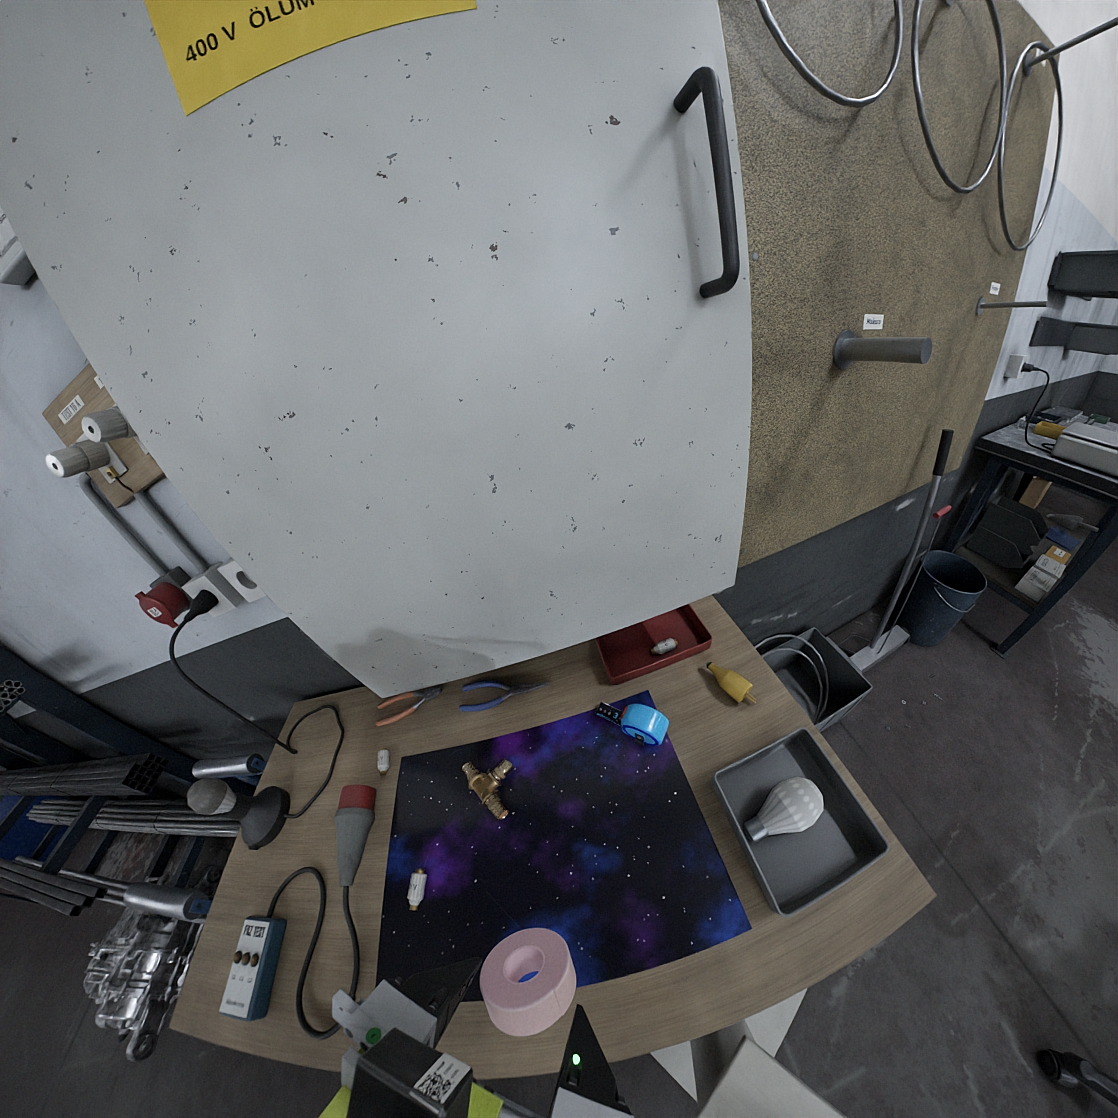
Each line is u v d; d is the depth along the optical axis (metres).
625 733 0.410
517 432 0.224
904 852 0.186
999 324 0.430
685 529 0.319
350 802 0.321
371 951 0.198
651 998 0.156
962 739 0.617
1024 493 0.913
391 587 0.270
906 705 0.788
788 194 0.258
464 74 0.085
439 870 0.282
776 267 0.316
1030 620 0.624
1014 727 0.550
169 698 0.476
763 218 0.276
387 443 0.201
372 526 0.232
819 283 0.335
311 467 0.192
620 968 0.182
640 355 0.211
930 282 0.350
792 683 1.021
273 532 0.207
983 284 0.361
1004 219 0.247
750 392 0.247
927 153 0.213
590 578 0.324
